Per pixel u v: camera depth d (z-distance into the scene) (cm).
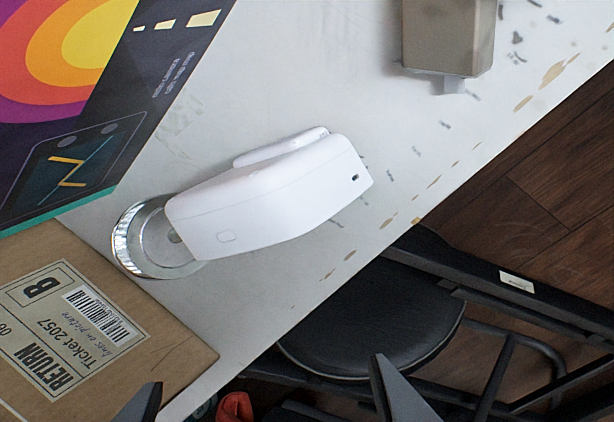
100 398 47.3
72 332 49.0
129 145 44.7
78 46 30.7
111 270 53.9
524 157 117.3
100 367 48.5
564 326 104.8
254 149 42.9
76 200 46.7
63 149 38.5
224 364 55.0
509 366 142.1
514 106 33.9
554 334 133.1
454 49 30.5
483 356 143.9
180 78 41.2
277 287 48.3
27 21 27.0
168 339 52.7
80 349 48.6
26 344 46.9
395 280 119.8
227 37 39.5
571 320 100.4
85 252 53.7
